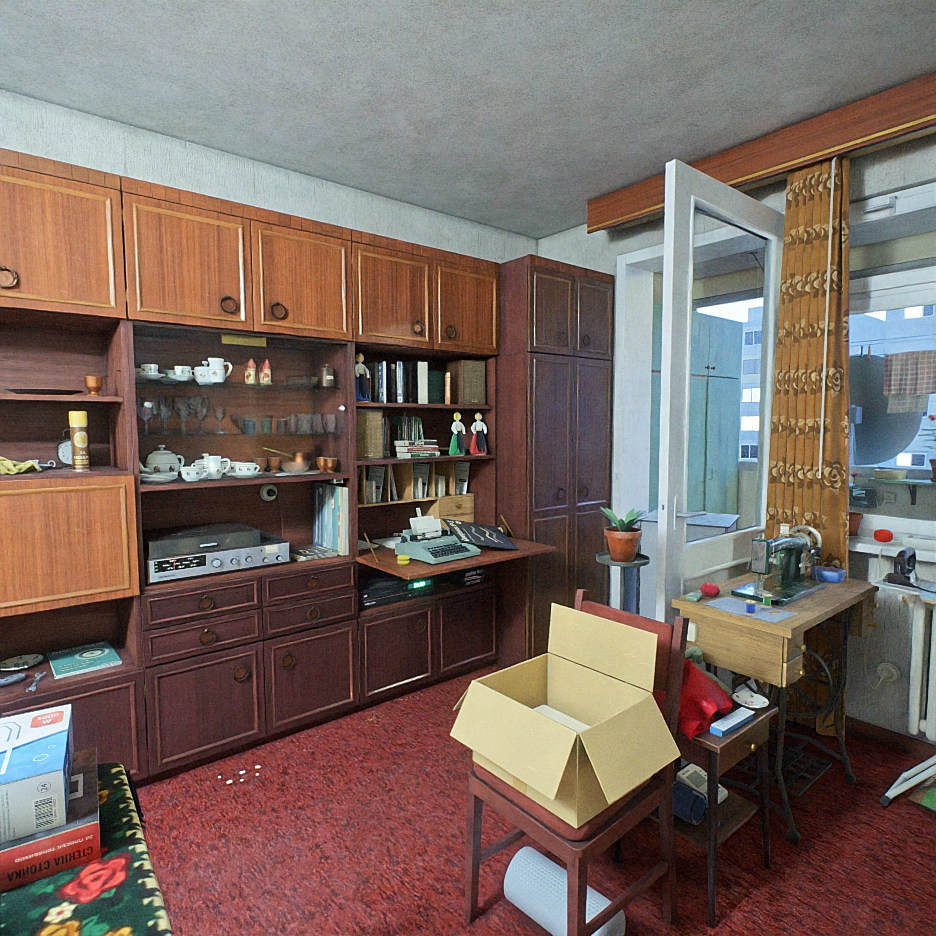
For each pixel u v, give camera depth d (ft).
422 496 10.766
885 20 5.923
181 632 7.472
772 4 5.692
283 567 8.344
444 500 10.840
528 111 7.624
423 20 5.902
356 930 5.286
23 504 6.378
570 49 6.366
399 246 9.165
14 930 2.405
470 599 10.485
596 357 11.187
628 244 11.160
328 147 8.595
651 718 4.780
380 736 8.577
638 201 9.873
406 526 11.087
